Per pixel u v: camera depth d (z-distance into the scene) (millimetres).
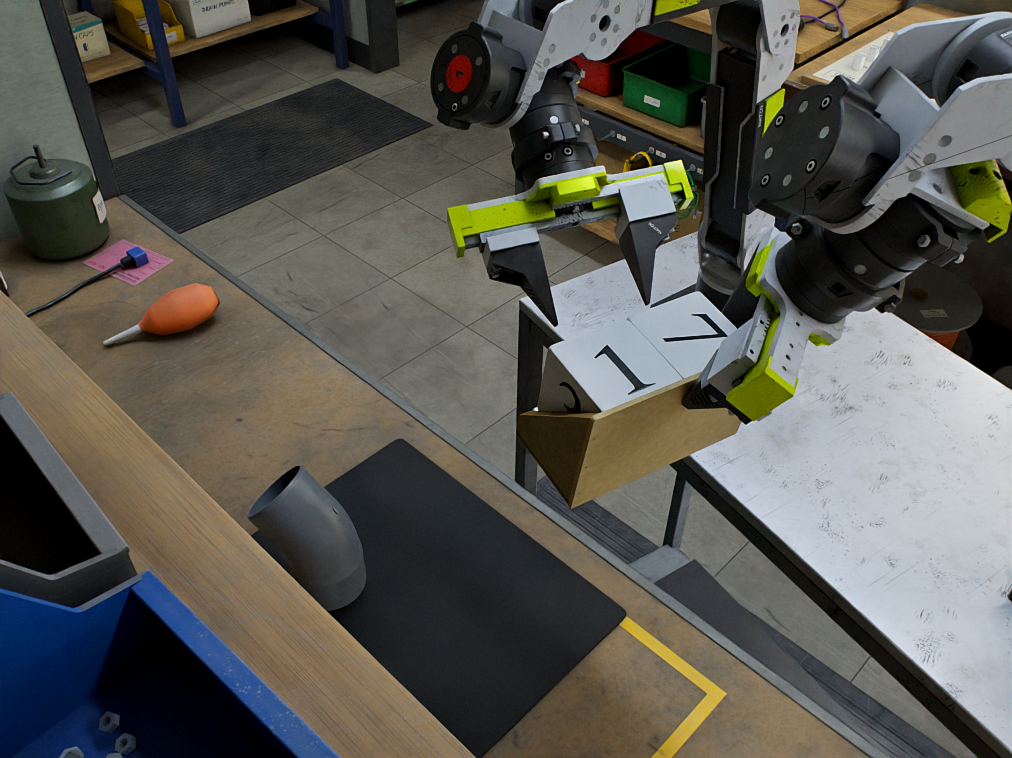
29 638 258
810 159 440
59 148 1349
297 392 1095
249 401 1082
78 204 1251
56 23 1260
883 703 1720
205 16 3523
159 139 3373
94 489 359
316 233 2910
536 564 906
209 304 1162
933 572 857
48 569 325
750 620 1557
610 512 2061
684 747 770
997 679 775
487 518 949
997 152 431
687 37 2123
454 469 1005
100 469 367
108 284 1254
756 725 785
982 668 782
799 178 443
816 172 433
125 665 294
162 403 1077
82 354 1142
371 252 2833
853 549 877
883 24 2057
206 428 1047
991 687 769
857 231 488
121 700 288
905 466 960
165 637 303
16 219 1256
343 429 1049
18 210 1235
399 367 2426
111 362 1131
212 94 3667
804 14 2096
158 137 3385
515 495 978
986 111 416
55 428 384
